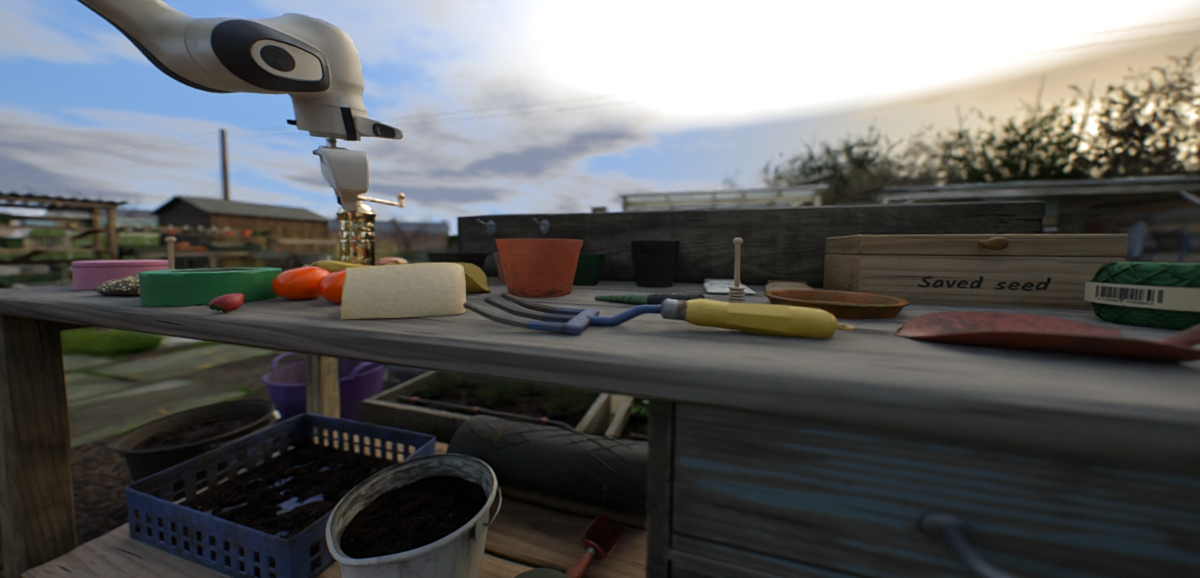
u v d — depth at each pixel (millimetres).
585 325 296
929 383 186
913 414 182
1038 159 8270
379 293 347
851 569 206
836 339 274
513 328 307
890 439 197
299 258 6651
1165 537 167
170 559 578
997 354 242
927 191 5721
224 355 2258
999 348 253
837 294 462
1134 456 159
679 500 234
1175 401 165
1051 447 168
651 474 239
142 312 385
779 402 200
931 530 191
